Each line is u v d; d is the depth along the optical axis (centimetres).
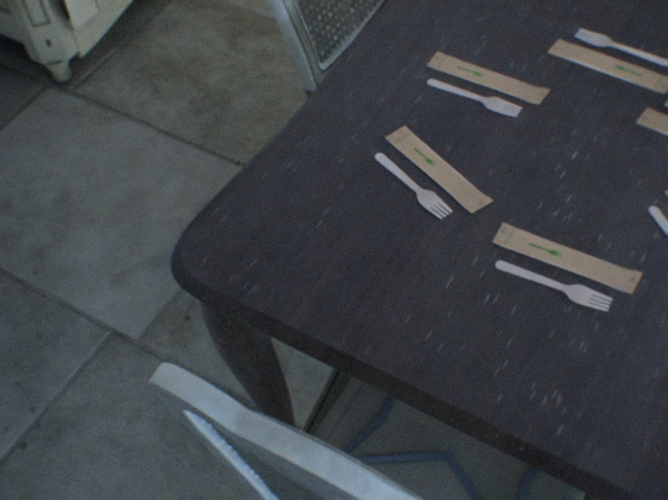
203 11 261.7
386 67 131.5
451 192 116.1
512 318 104.5
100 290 203.5
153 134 232.5
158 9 263.8
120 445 180.1
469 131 122.8
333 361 103.5
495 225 112.8
